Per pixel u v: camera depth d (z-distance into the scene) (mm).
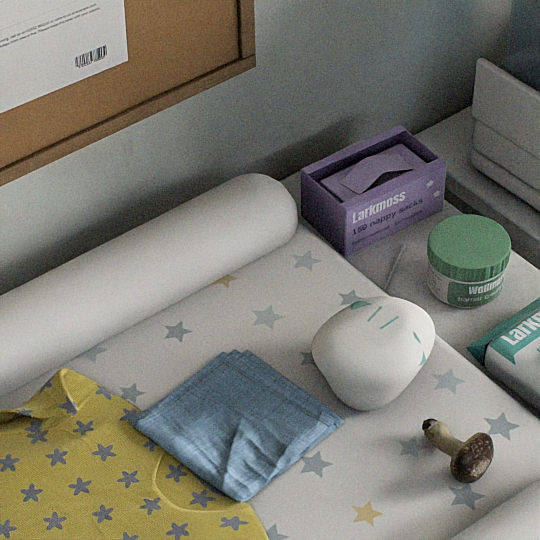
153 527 1023
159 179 1261
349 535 1021
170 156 1253
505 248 1191
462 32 1409
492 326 1199
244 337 1155
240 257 1201
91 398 1100
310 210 1276
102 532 1021
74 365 1137
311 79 1310
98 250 1170
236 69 1214
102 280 1145
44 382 1125
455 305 1211
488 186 1365
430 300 1221
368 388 1070
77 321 1131
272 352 1143
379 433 1084
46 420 1072
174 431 1079
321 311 1173
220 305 1180
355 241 1254
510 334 1142
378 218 1252
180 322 1168
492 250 1190
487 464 1043
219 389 1112
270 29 1239
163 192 1274
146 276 1157
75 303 1132
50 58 1086
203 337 1156
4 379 1108
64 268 1155
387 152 1286
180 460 1061
